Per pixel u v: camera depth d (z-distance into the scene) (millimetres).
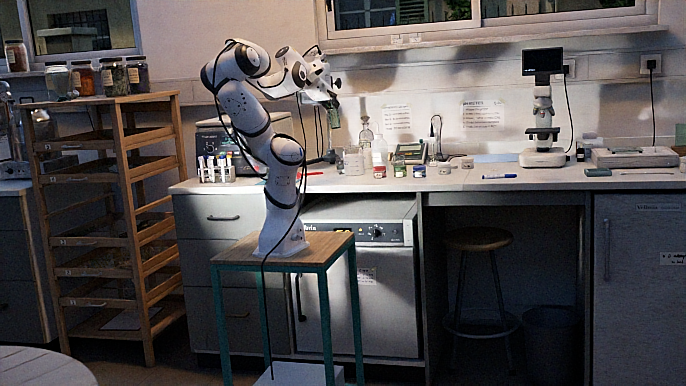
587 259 2570
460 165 3009
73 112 3905
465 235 2982
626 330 2588
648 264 2513
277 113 3332
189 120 3709
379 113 3405
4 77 3841
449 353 3193
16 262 3319
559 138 3191
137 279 3178
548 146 2937
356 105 3429
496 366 3031
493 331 3401
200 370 3203
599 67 3033
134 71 3292
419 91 3280
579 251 2949
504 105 3227
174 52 3645
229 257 2309
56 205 3473
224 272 3006
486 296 3407
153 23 3642
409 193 3242
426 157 3204
